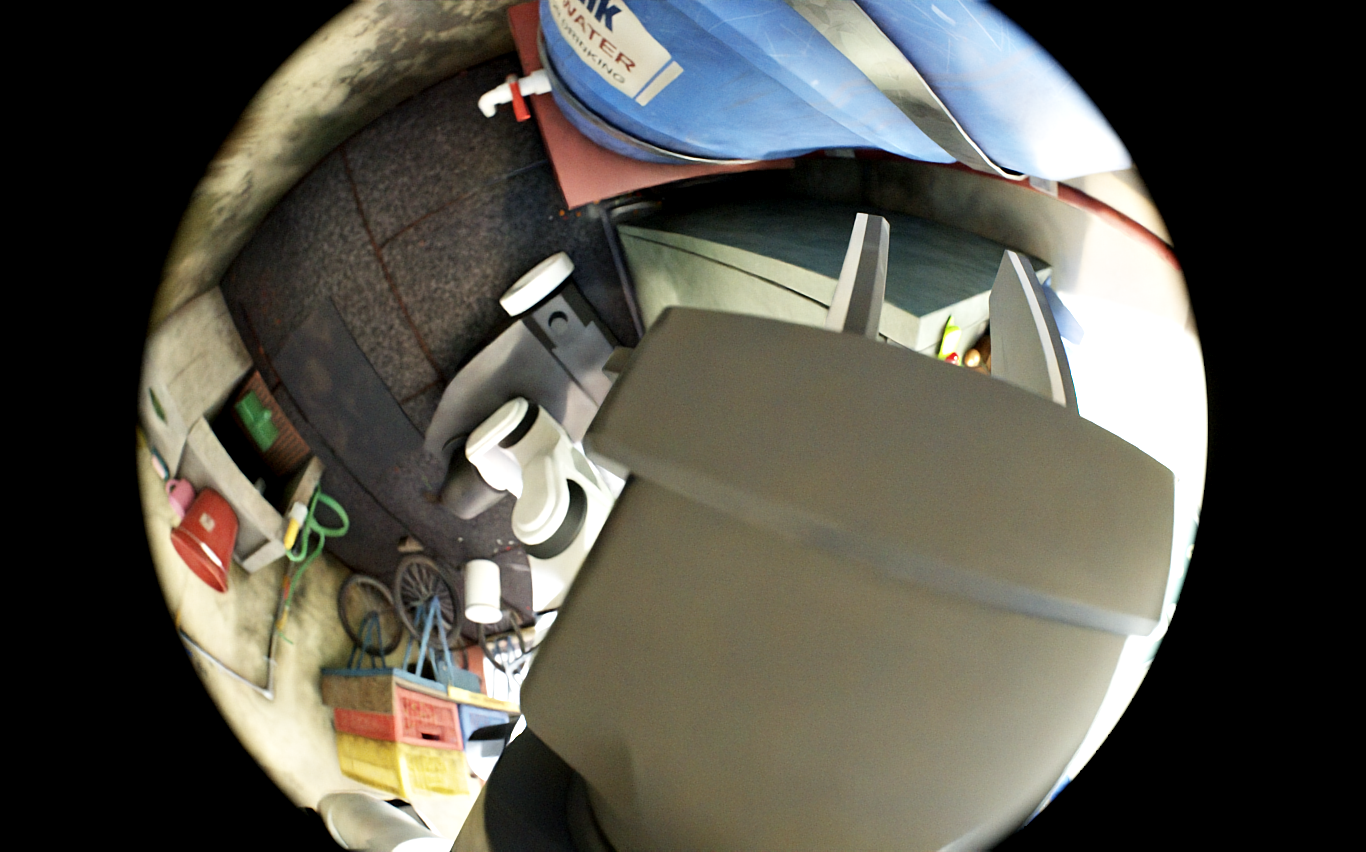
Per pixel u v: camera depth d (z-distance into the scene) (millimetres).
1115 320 115
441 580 1258
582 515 463
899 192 398
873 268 53
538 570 445
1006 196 210
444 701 782
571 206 432
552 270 669
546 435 665
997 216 246
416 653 1262
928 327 149
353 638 823
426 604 1089
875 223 62
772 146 228
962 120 59
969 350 178
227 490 302
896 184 393
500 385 796
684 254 438
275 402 585
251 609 357
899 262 211
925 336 152
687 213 631
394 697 557
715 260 365
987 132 54
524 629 1887
